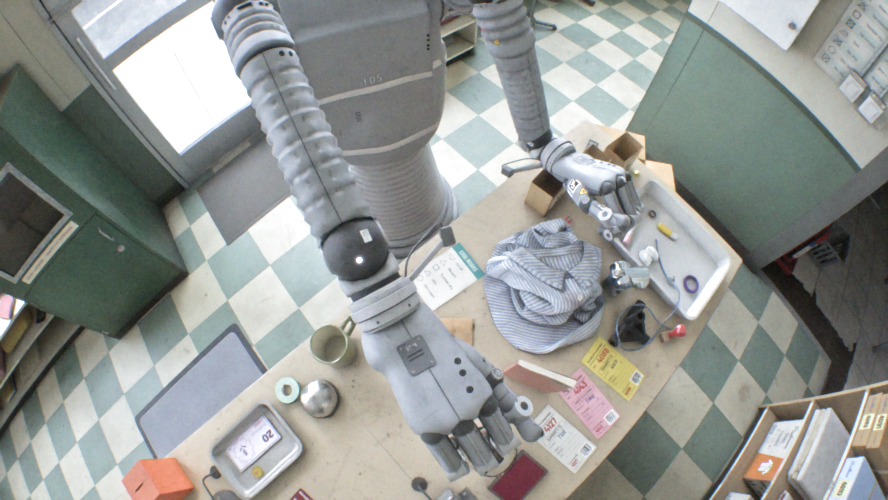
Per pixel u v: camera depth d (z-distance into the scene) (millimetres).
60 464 1311
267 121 410
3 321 1126
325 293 1802
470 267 864
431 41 895
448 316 819
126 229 1341
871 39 588
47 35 816
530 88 665
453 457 413
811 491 840
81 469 1327
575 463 683
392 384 422
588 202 694
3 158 658
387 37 843
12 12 599
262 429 710
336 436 715
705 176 1761
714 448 1435
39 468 1264
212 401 1565
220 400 1569
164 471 596
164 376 1608
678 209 889
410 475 684
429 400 405
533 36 580
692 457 1429
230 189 2058
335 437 714
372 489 670
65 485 1259
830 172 1073
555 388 651
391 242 1646
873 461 593
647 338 764
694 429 1486
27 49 768
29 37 743
